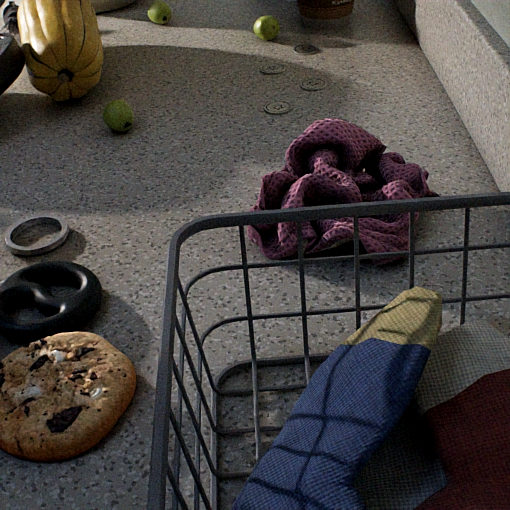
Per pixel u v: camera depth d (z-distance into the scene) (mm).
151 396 434
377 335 369
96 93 762
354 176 569
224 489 381
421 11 772
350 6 849
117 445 407
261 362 445
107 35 892
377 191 540
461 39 634
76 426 400
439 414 346
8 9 887
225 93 739
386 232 515
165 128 690
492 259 510
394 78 741
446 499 307
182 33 876
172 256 380
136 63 815
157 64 808
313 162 559
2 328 472
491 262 508
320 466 321
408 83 731
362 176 567
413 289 384
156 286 513
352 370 359
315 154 564
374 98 709
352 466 316
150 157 650
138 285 515
